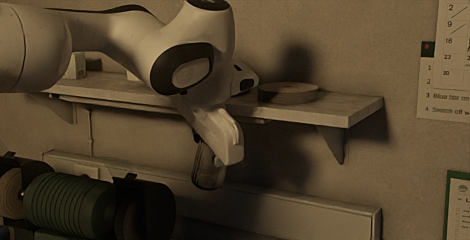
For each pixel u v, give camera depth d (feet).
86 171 5.258
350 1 3.982
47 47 2.451
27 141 5.789
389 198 4.141
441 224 4.007
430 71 3.821
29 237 4.781
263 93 3.854
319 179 4.368
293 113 3.619
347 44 4.052
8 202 4.599
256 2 4.313
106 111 5.231
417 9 3.790
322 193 4.380
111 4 4.954
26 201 4.409
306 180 4.421
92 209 4.149
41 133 5.675
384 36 3.922
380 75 3.988
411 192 4.057
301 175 4.433
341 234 4.221
